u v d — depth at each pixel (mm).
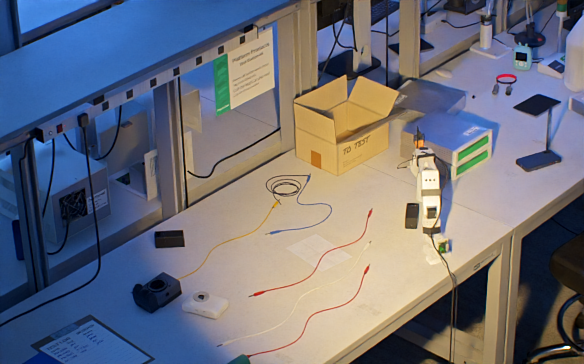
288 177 5180
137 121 5212
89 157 4943
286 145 5387
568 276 5155
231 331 4425
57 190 4767
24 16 4427
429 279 4628
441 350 5258
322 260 4735
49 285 4651
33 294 4678
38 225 4565
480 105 5596
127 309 4532
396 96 5275
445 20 6195
